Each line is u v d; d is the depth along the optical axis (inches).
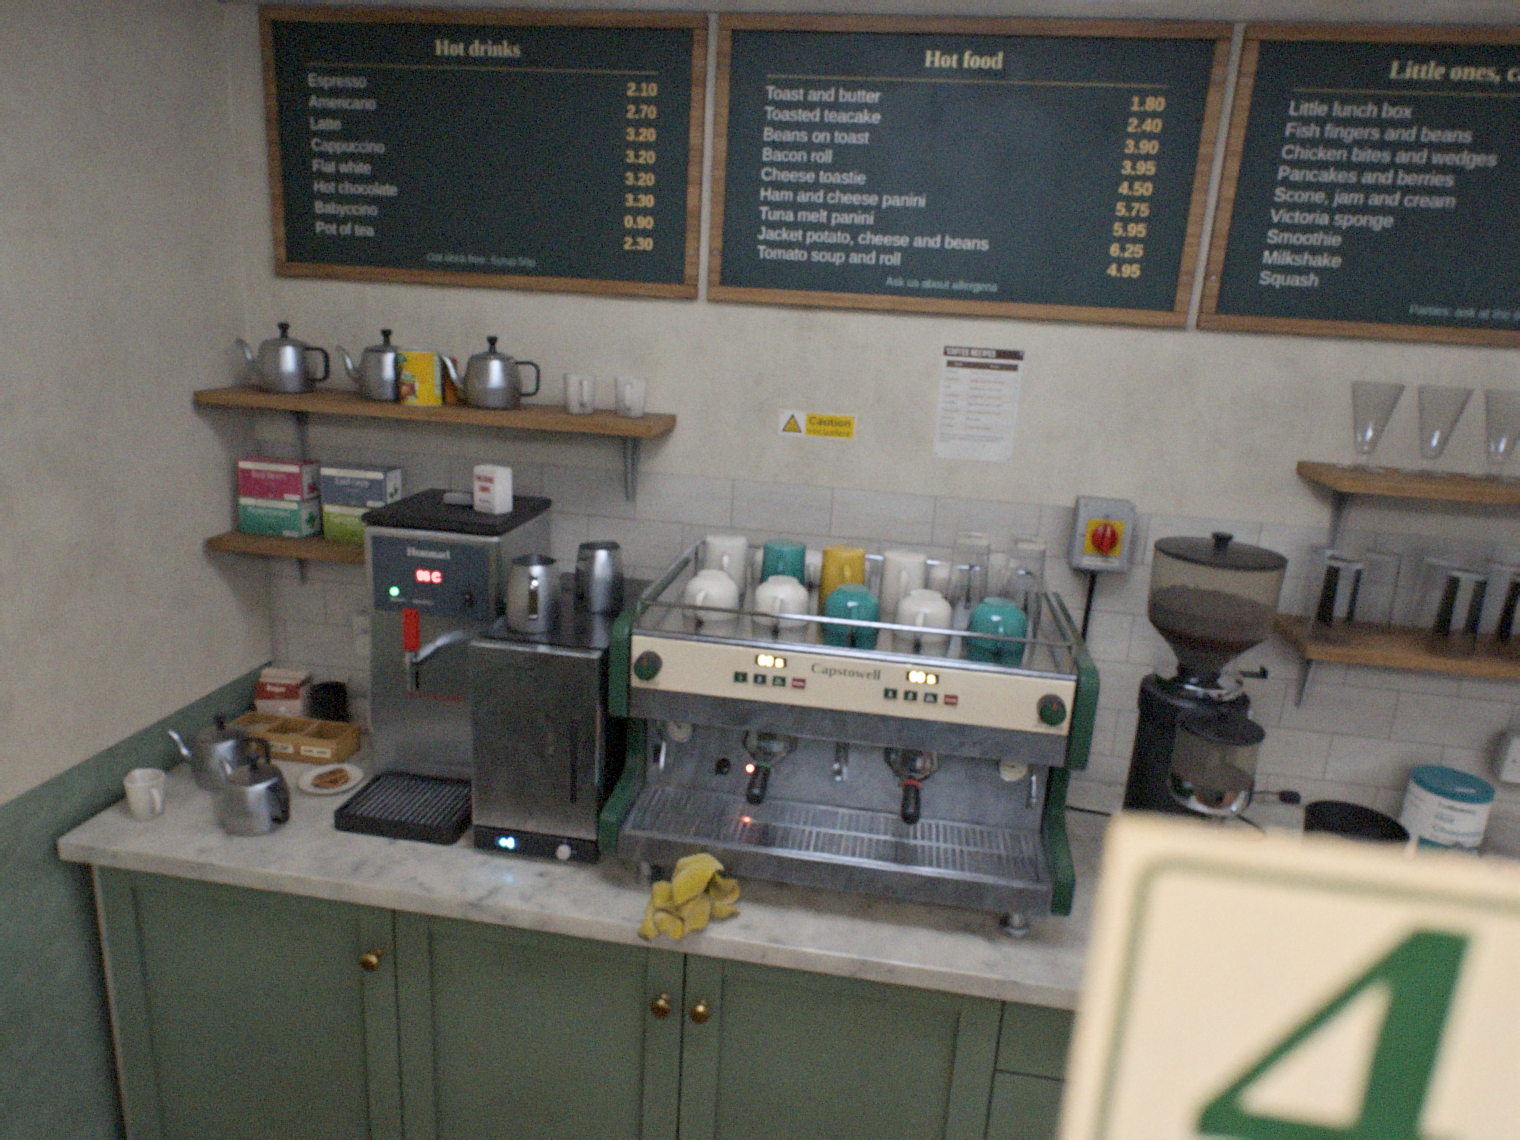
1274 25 64.14
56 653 65.46
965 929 61.97
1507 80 63.23
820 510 77.44
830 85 69.44
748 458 77.32
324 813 71.11
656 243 73.92
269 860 65.03
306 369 76.35
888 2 67.50
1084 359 71.72
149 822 68.67
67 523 65.37
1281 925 5.27
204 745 72.59
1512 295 66.11
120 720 71.52
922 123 69.12
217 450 78.98
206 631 79.68
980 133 68.70
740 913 62.28
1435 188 65.29
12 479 61.02
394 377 74.30
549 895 63.00
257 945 68.04
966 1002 60.24
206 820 69.33
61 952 68.18
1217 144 67.06
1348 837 67.03
